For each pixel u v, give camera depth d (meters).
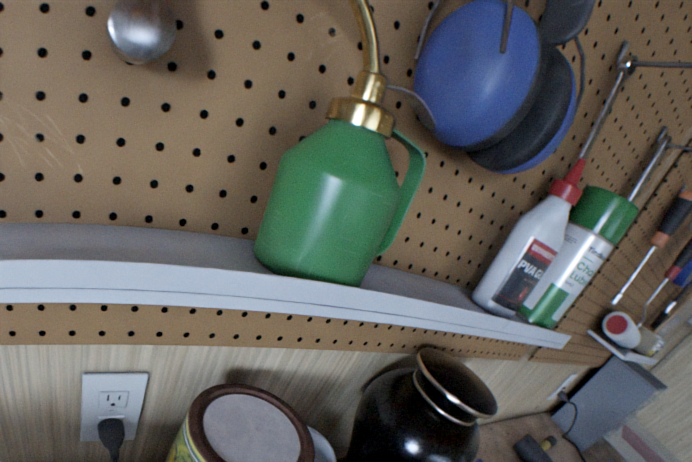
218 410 0.316
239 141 0.191
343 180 0.141
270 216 0.186
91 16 0.132
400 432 0.324
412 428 0.314
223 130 0.185
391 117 0.125
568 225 0.203
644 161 0.164
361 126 0.134
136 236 0.212
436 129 0.148
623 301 0.361
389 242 0.194
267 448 0.287
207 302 0.165
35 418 0.391
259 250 0.203
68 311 0.271
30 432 0.408
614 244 0.169
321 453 0.407
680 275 0.293
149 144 0.189
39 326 0.277
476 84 0.108
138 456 0.474
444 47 0.114
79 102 0.167
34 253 0.177
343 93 0.166
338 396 0.446
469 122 0.125
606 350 0.503
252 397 0.334
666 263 0.292
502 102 0.105
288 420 0.315
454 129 0.136
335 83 0.162
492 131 0.121
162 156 0.195
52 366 0.340
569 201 0.158
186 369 0.367
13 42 0.137
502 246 0.221
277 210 0.179
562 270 0.217
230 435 0.294
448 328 0.201
